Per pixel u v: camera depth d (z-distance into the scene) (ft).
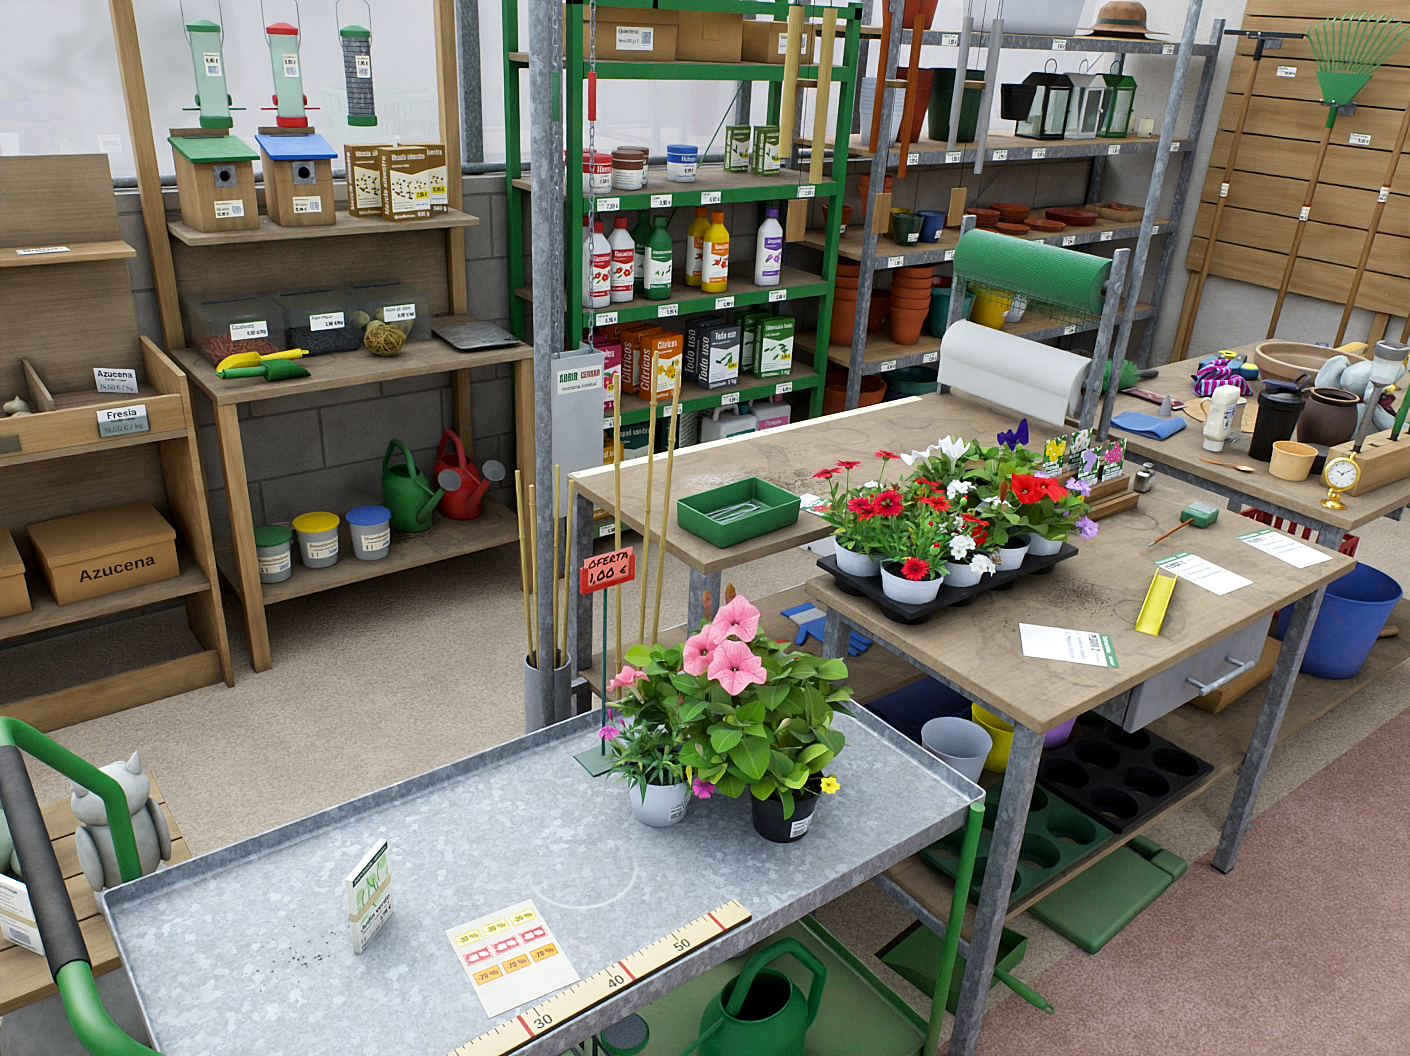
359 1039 4.035
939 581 5.987
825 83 6.172
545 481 6.159
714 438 13.052
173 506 9.820
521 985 4.289
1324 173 14.725
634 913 4.663
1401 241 14.183
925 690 9.345
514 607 11.261
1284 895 8.073
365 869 4.311
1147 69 16.472
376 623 10.834
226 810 8.290
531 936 4.513
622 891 4.775
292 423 10.933
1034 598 6.432
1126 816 7.248
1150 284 17.204
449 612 11.101
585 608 7.582
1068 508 6.316
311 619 10.837
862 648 8.192
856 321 13.078
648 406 11.901
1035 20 13.404
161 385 9.055
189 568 9.481
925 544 5.890
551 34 9.624
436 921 4.565
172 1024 4.050
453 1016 4.147
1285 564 7.030
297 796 8.475
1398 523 14.473
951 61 15.033
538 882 4.796
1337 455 7.728
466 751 9.088
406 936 4.484
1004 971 7.054
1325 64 14.420
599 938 4.529
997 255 8.268
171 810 8.258
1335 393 8.389
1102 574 6.762
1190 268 16.483
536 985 4.292
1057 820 7.063
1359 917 7.911
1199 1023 6.988
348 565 10.361
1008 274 8.209
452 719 9.476
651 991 4.258
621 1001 4.164
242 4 9.606
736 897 4.779
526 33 11.255
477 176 11.250
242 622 10.718
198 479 8.871
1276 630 10.320
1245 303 16.098
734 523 6.323
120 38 8.726
